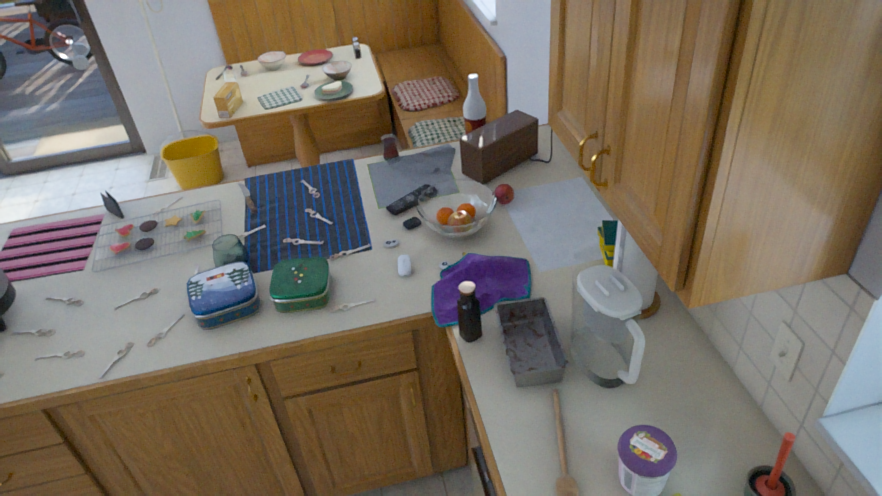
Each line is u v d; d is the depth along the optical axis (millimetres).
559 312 1781
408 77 4095
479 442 1684
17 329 1903
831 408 1277
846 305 1161
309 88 3395
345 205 2253
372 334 1806
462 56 3865
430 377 2033
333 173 2418
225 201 2334
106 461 1918
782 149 944
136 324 1879
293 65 3641
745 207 998
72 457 1879
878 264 1081
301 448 2073
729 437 1446
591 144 1337
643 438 1334
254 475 2107
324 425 2036
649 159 1102
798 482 1353
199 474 2046
